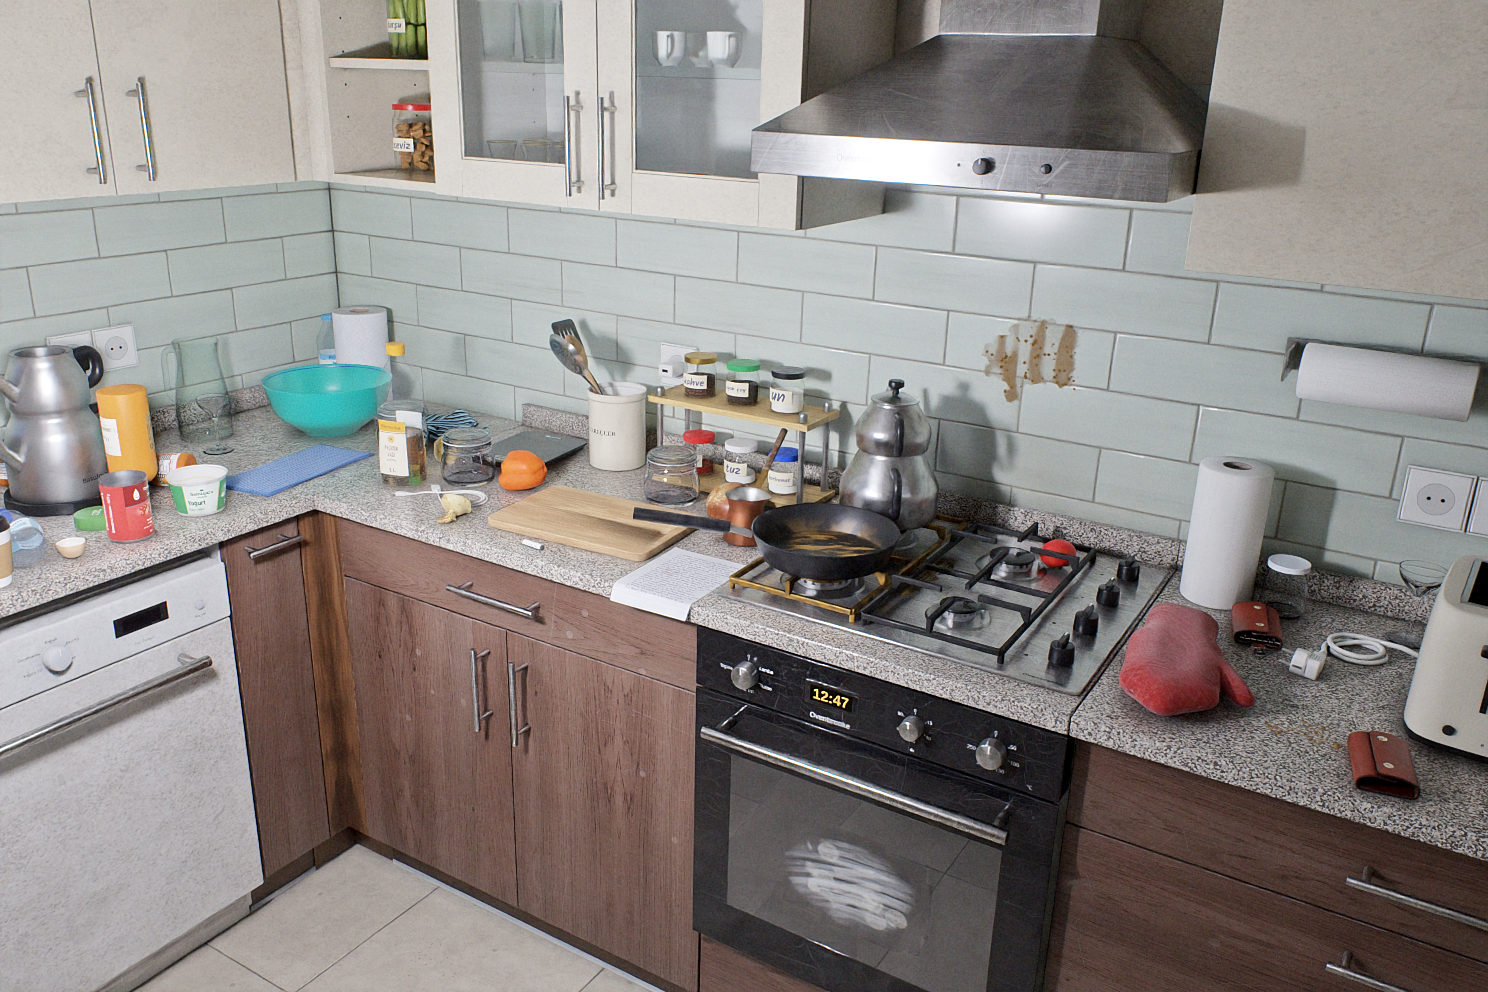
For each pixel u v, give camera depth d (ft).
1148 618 5.807
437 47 7.229
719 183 6.446
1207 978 5.278
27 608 6.109
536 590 6.869
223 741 7.448
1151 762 5.141
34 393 6.907
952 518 7.166
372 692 7.966
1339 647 5.850
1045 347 6.855
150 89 7.094
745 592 6.238
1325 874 4.870
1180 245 6.318
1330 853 4.835
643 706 6.666
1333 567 6.348
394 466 7.654
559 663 6.932
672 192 6.620
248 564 7.368
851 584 6.341
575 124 6.843
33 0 6.446
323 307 9.811
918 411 6.695
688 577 6.451
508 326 9.007
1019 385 6.999
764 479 7.115
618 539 6.809
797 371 7.372
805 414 7.223
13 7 6.368
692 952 6.997
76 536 6.785
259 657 7.579
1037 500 7.134
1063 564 6.547
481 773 7.586
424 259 9.284
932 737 5.592
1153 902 5.317
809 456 7.901
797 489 7.392
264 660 7.618
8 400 6.956
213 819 7.500
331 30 7.903
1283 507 6.401
